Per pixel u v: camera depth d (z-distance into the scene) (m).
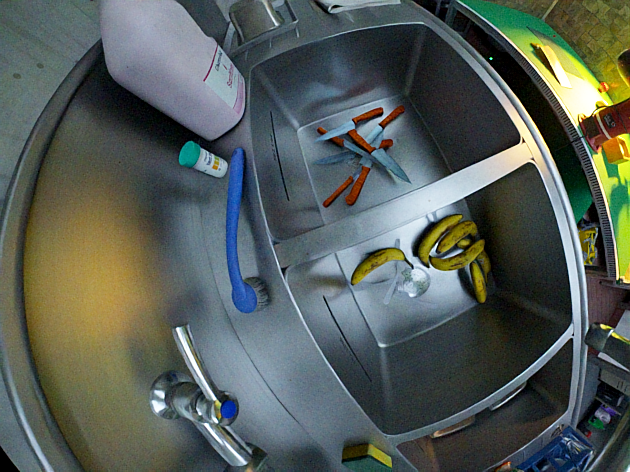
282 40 0.303
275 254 0.198
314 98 0.470
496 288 0.439
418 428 0.122
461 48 0.290
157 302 0.081
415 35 0.353
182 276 0.131
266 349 0.162
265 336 0.168
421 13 0.332
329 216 0.505
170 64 0.088
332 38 0.303
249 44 0.288
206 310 0.141
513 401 0.203
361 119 0.554
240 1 0.236
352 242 0.202
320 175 0.532
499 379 0.155
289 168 0.379
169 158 0.161
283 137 0.404
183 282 0.129
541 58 0.477
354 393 0.156
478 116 0.329
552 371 0.169
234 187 0.195
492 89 0.261
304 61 0.334
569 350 0.142
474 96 0.312
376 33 0.324
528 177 0.254
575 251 0.187
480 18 0.545
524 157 0.229
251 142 0.233
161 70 0.083
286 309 0.180
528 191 0.263
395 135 0.563
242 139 0.234
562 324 0.170
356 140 0.518
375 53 0.387
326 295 0.286
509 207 0.330
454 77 0.339
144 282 0.076
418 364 0.295
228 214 0.180
